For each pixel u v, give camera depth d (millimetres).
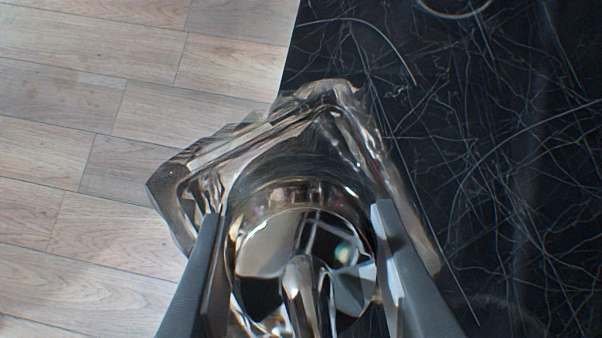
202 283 89
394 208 106
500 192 288
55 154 1249
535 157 290
